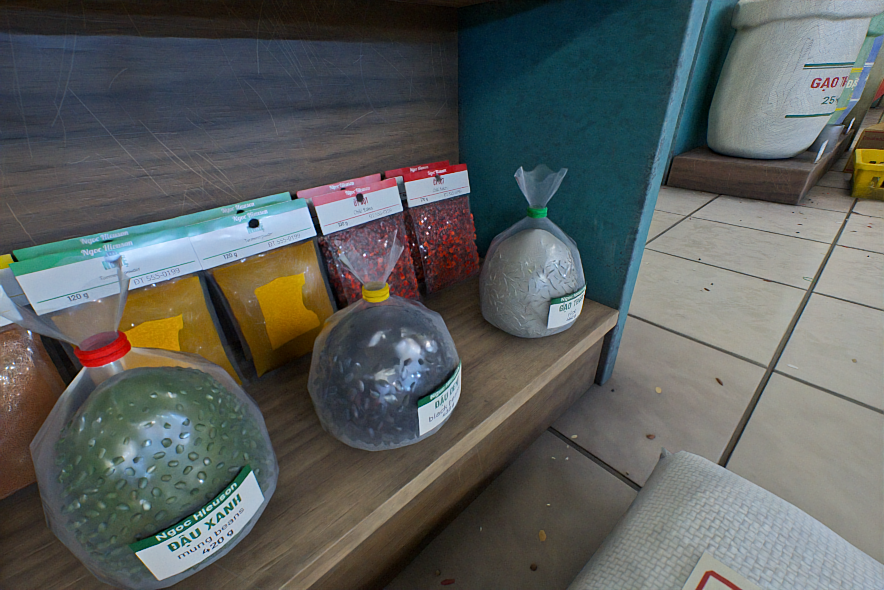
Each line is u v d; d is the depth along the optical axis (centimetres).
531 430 40.6
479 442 33.1
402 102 44.3
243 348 36.5
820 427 42.8
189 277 32.8
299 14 34.2
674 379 50.2
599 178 39.7
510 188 48.7
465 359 36.8
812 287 69.7
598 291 44.6
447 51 46.0
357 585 27.8
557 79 39.2
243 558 22.0
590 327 40.7
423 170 47.3
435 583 30.9
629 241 39.7
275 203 36.9
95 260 26.6
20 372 24.8
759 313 62.8
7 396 24.2
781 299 66.2
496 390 33.0
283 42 34.1
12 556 22.6
